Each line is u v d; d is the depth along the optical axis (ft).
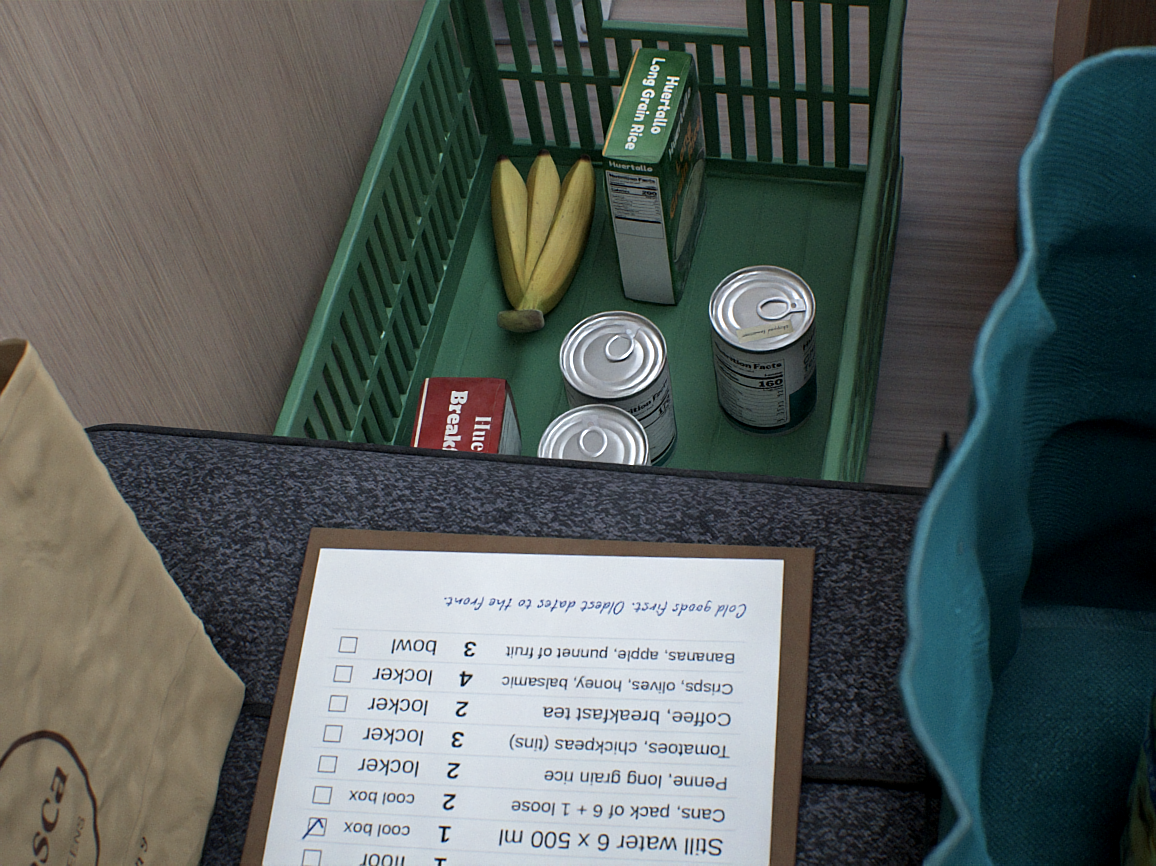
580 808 2.389
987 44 5.124
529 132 4.926
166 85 3.402
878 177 3.892
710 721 2.436
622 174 4.287
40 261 2.971
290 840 2.411
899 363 4.549
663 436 4.320
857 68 5.128
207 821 2.458
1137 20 3.743
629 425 4.075
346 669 2.547
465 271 4.833
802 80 5.127
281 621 2.620
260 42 3.851
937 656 1.397
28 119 2.886
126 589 2.197
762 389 4.260
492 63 4.717
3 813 1.889
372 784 2.444
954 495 1.428
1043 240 1.668
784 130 4.709
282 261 4.096
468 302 4.773
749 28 4.422
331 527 2.700
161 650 2.312
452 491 2.716
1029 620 2.449
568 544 2.620
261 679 2.571
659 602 2.547
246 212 3.859
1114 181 1.689
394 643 2.561
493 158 5.009
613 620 2.540
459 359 4.670
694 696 2.460
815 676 2.466
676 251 4.536
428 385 4.322
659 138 4.265
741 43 4.471
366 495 2.724
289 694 2.538
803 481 2.739
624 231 4.464
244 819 2.465
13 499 1.906
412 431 4.545
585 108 4.798
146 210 3.365
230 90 3.713
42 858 1.992
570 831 2.373
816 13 4.339
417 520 2.688
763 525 2.616
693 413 4.493
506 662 2.524
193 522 2.723
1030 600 2.431
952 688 1.449
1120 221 1.737
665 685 2.474
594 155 4.942
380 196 4.109
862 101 4.556
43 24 2.903
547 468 2.770
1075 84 1.547
